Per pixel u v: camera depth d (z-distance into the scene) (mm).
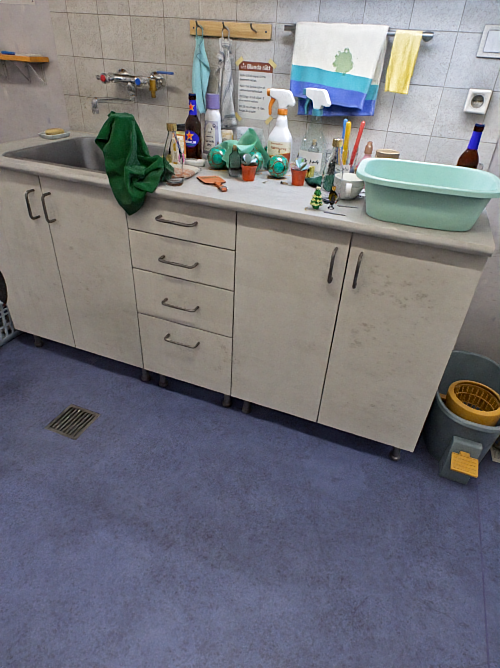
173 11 1591
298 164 1393
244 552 1291
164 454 1580
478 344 1817
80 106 1925
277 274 1335
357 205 1269
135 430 1669
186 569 1240
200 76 1623
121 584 1196
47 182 1482
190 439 1647
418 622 1157
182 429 1687
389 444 1515
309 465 1575
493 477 1576
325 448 1647
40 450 1564
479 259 1098
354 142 1591
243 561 1268
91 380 1898
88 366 1977
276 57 1544
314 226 1213
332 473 1551
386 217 1146
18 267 1759
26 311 1887
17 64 1943
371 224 1134
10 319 2050
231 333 1523
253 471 1539
